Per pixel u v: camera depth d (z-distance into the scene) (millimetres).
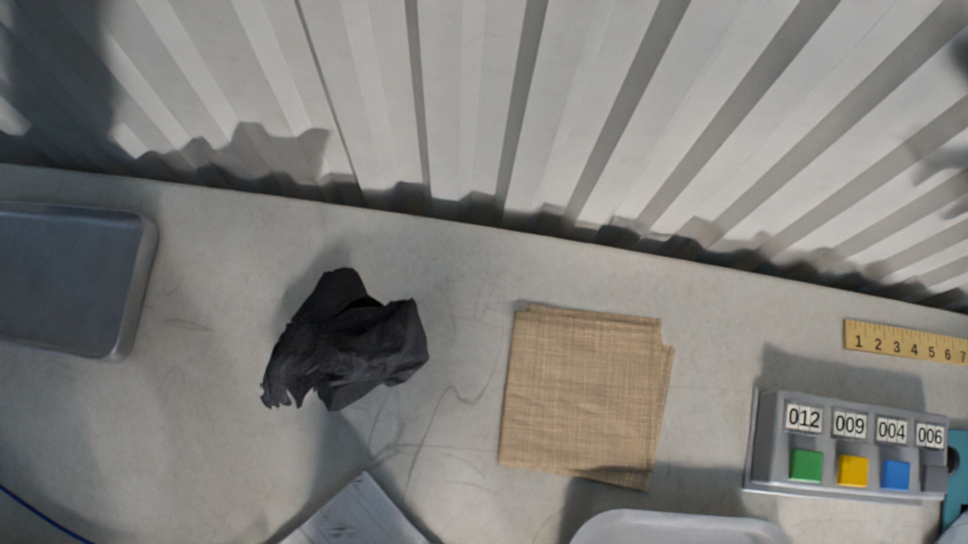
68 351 449
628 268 513
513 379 471
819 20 242
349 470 453
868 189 381
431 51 322
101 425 447
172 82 381
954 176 350
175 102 433
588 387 477
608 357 485
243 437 454
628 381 480
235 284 490
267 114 415
